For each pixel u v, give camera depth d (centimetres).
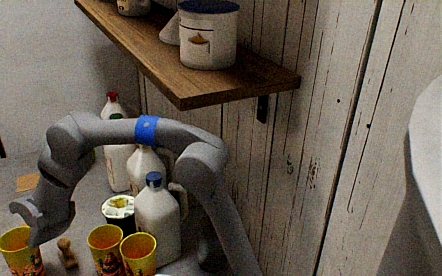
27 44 129.2
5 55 127.6
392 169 49.7
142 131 54.0
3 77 130.6
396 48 45.1
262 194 82.8
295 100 64.6
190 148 53.3
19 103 137.1
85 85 145.3
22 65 131.6
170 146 56.1
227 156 56.4
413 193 9.1
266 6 66.2
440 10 39.5
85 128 57.9
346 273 63.0
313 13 56.0
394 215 51.1
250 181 86.5
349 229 59.9
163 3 110.9
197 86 56.7
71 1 129.2
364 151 53.4
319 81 58.1
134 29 85.8
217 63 62.3
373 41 47.9
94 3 111.7
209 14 57.8
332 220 63.2
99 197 116.8
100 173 127.9
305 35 58.7
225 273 92.5
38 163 63.2
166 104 129.8
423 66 42.6
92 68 143.5
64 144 57.9
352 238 59.7
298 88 63.1
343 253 62.5
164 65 64.7
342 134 56.2
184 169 52.4
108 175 120.3
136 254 89.0
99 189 120.3
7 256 81.7
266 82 58.8
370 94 50.2
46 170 63.7
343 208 60.0
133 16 97.6
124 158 113.3
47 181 64.9
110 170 114.5
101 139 57.4
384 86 47.9
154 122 53.9
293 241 75.3
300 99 63.3
